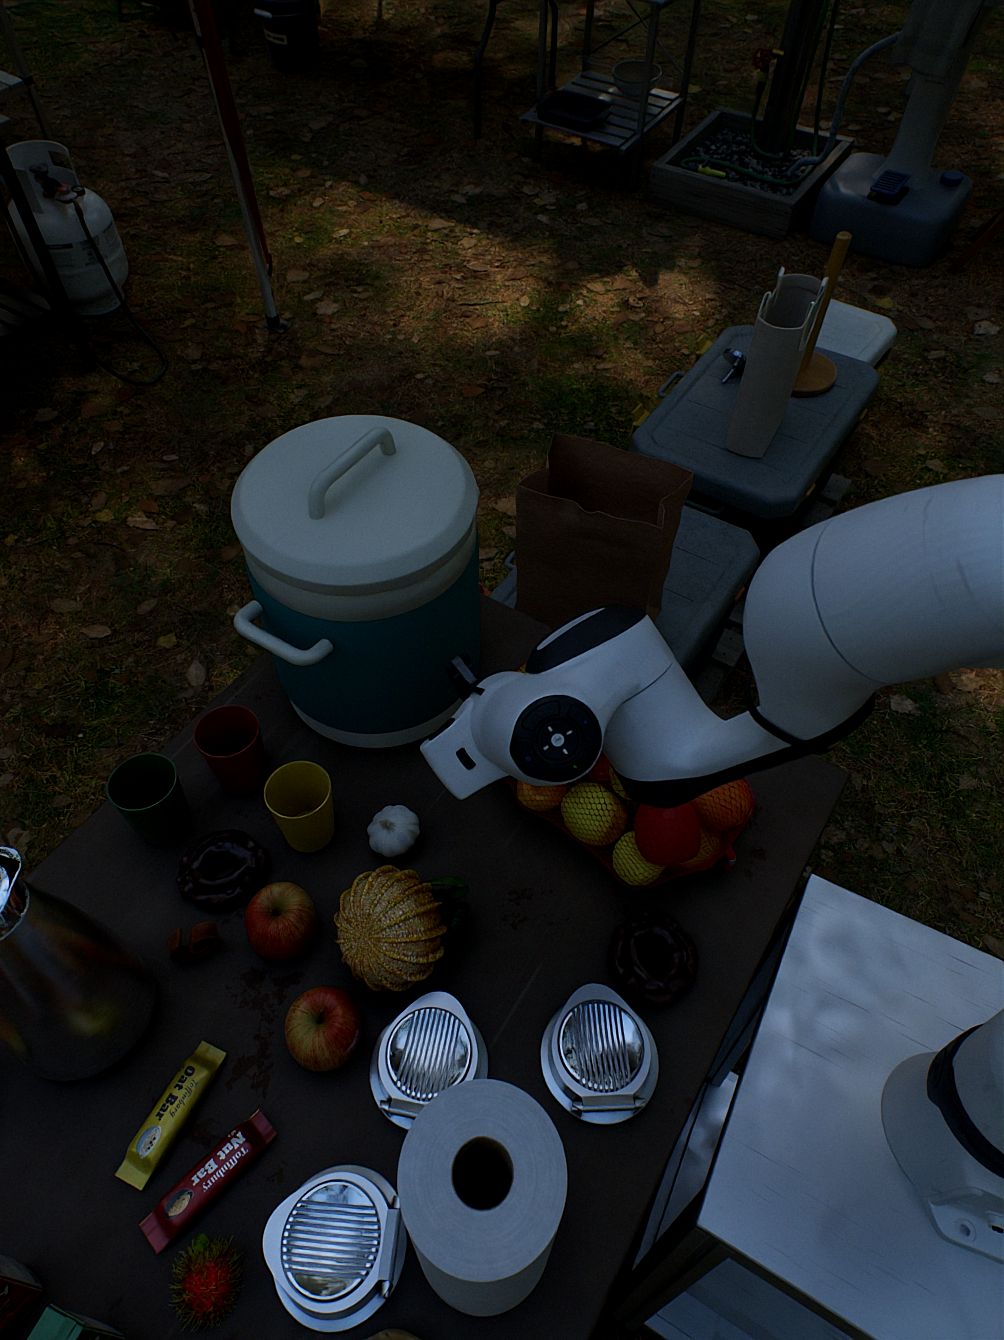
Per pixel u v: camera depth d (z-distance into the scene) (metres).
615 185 3.903
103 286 3.209
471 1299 0.754
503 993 1.013
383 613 0.992
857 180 3.518
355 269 3.515
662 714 0.764
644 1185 0.908
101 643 2.412
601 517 1.537
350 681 1.077
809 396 2.294
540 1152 0.713
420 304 3.378
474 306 3.371
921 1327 0.855
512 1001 1.008
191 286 3.427
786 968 1.036
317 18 4.874
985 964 1.044
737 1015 1.388
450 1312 0.850
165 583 2.540
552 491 1.761
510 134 4.163
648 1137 0.931
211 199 3.801
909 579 0.509
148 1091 0.957
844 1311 0.859
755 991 1.304
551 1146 0.716
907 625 0.519
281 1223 0.865
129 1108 0.948
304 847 1.098
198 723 1.105
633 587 1.630
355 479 1.016
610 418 2.989
